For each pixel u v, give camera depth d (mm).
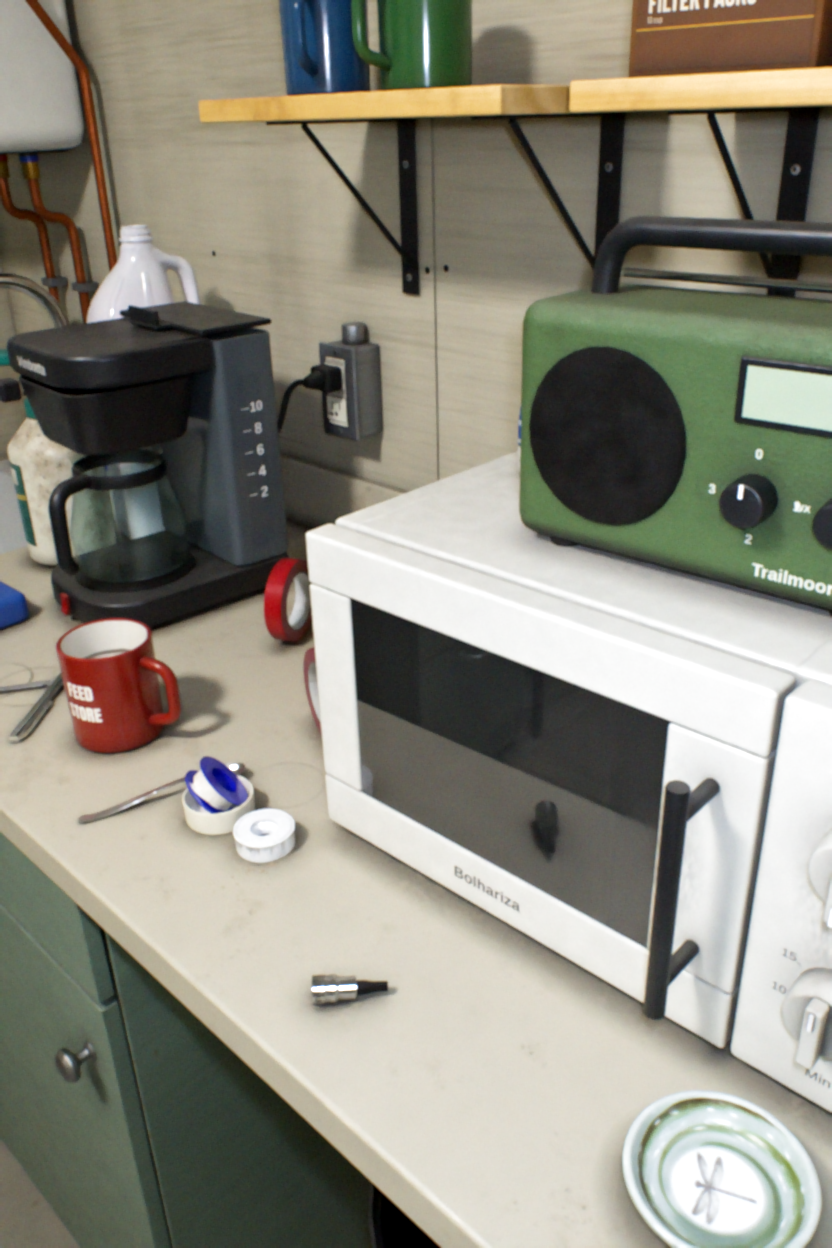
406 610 641
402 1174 541
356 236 1172
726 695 500
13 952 1059
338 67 923
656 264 918
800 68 616
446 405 1161
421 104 767
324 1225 1280
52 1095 1154
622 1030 620
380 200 1127
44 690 1012
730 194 849
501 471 785
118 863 772
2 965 1113
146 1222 1046
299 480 1380
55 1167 1277
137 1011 937
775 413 511
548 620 562
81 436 1031
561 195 963
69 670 873
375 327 1200
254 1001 647
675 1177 524
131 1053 950
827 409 493
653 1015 551
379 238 1147
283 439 1401
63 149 1458
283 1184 1189
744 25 628
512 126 811
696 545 570
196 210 1366
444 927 702
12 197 1707
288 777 867
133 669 880
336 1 900
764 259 804
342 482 1316
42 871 889
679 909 571
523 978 659
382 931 700
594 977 658
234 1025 637
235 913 720
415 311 1146
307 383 1174
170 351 1027
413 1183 536
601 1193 526
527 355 600
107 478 1083
